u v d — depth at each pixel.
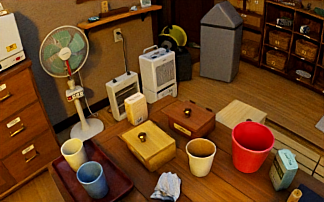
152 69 1.773
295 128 1.779
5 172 1.086
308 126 1.795
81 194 0.488
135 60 2.091
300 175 0.528
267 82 2.398
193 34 3.324
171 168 0.565
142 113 0.696
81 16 1.469
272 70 2.585
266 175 0.537
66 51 1.221
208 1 2.467
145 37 2.045
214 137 0.652
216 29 2.059
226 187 0.515
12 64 0.938
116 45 1.855
